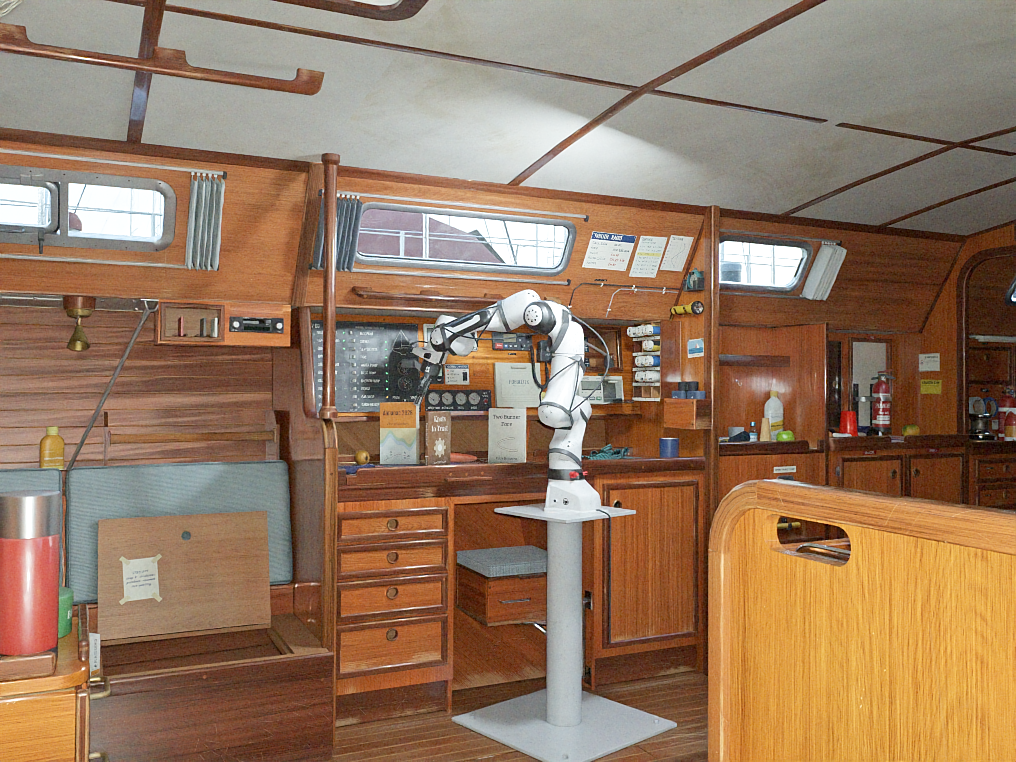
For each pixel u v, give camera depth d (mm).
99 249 2821
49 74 2264
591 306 3648
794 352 4043
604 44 2162
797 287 4009
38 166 2637
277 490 3267
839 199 3605
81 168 2682
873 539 890
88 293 2878
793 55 2226
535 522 3830
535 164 3034
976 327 4632
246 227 2958
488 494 3211
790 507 977
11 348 3223
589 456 3801
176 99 2436
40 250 2729
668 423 3683
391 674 3050
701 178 3275
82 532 2939
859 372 4567
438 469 3110
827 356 3870
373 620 3025
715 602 1090
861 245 4031
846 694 919
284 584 3233
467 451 3735
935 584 825
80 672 1320
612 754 2802
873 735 887
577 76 2382
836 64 2286
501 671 3494
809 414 3955
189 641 3183
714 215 3577
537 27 2062
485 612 3287
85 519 2949
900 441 4107
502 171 3101
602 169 3132
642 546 3472
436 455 3304
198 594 3015
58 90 2350
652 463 3487
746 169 3206
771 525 1038
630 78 2400
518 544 3909
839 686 927
